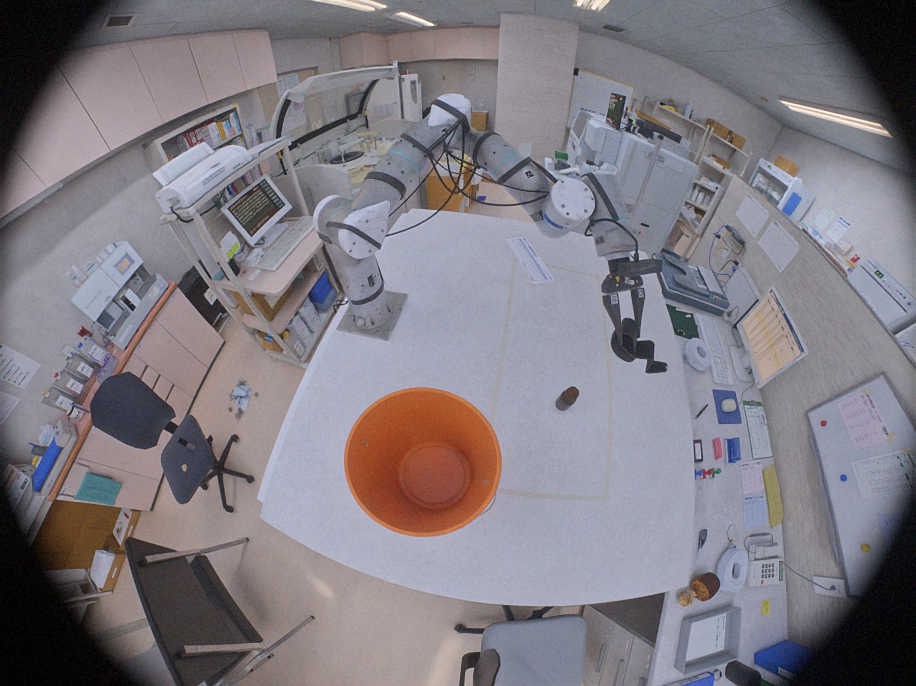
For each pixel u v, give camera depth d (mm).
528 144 2942
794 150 1224
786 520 376
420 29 2443
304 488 563
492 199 3115
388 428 519
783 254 696
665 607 367
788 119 1004
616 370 791
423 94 3818
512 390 760
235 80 1053
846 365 314
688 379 900
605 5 883
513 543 504
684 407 690
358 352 830
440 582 440
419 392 472
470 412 460
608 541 477
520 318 915
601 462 619
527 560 473
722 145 2117
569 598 389
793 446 496
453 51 2758
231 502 1069
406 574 449
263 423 1454
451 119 522
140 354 926
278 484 556
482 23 2151
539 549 489
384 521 333
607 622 556
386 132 2126
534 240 1186
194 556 545
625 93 2162
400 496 535
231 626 374
